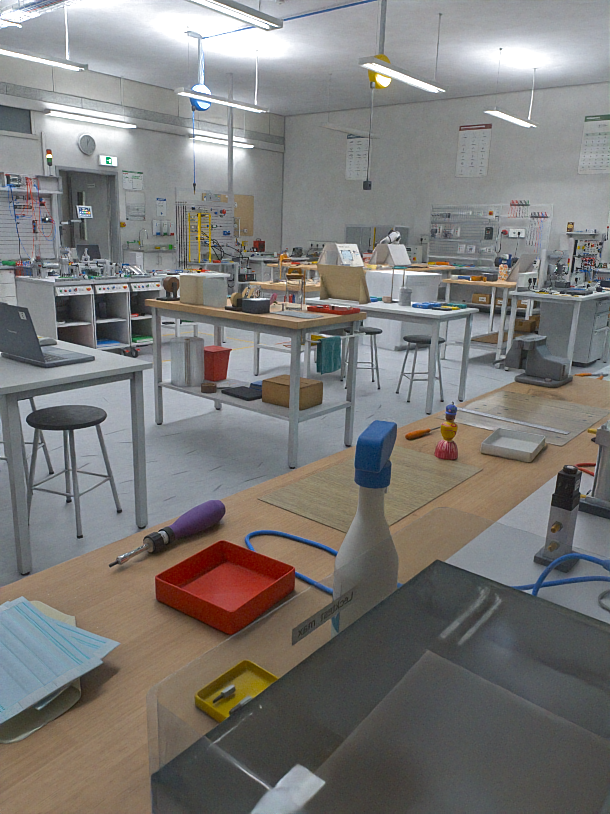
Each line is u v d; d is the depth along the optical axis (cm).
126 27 777.5
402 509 101.7
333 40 801.9
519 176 1069.8
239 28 766.4
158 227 1149.2
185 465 368.3
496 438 138.3
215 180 1241.3
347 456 125.1
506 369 655.4
